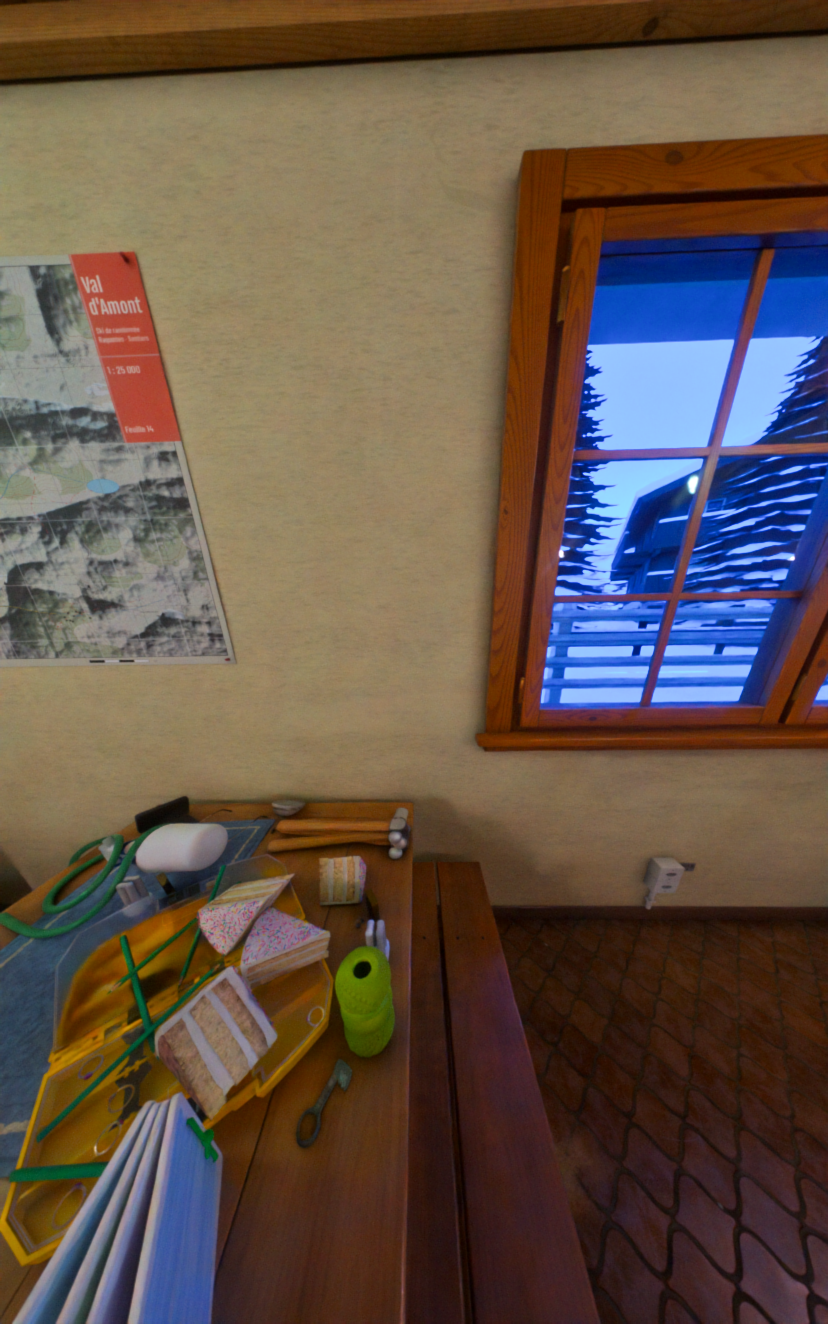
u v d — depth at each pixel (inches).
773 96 17.64
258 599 28.34
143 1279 6.70
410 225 19.71
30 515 26.07
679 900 41.79
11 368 22.53
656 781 34.84
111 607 28.71
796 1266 19.74
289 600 28.32
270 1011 15.56
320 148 18.63
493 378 22.37
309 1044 13.98
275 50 17.02
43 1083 12.60
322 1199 10.47
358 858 21.73
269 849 26.46
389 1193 10.56
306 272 20.57
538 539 25.24
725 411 22.34
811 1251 20.20
